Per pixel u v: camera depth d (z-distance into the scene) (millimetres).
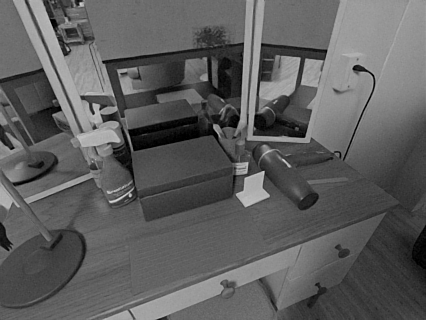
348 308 1100
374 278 1203
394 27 848
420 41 930
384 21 819
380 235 1396
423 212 1516
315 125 1005
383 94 1037
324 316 1078
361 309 1095
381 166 1402
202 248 528
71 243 538
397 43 896
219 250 524
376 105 1064
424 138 1347
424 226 1337
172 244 539
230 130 772
